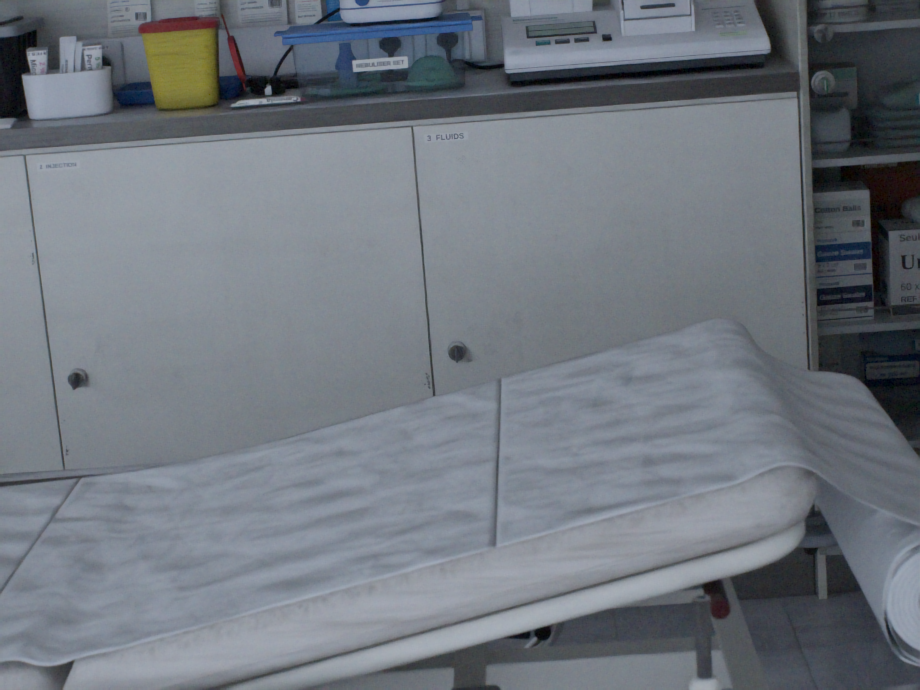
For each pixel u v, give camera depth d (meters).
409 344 3.504
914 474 1.872
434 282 3.478
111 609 1.841
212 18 3.514
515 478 1.875
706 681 1.632
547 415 2.056
